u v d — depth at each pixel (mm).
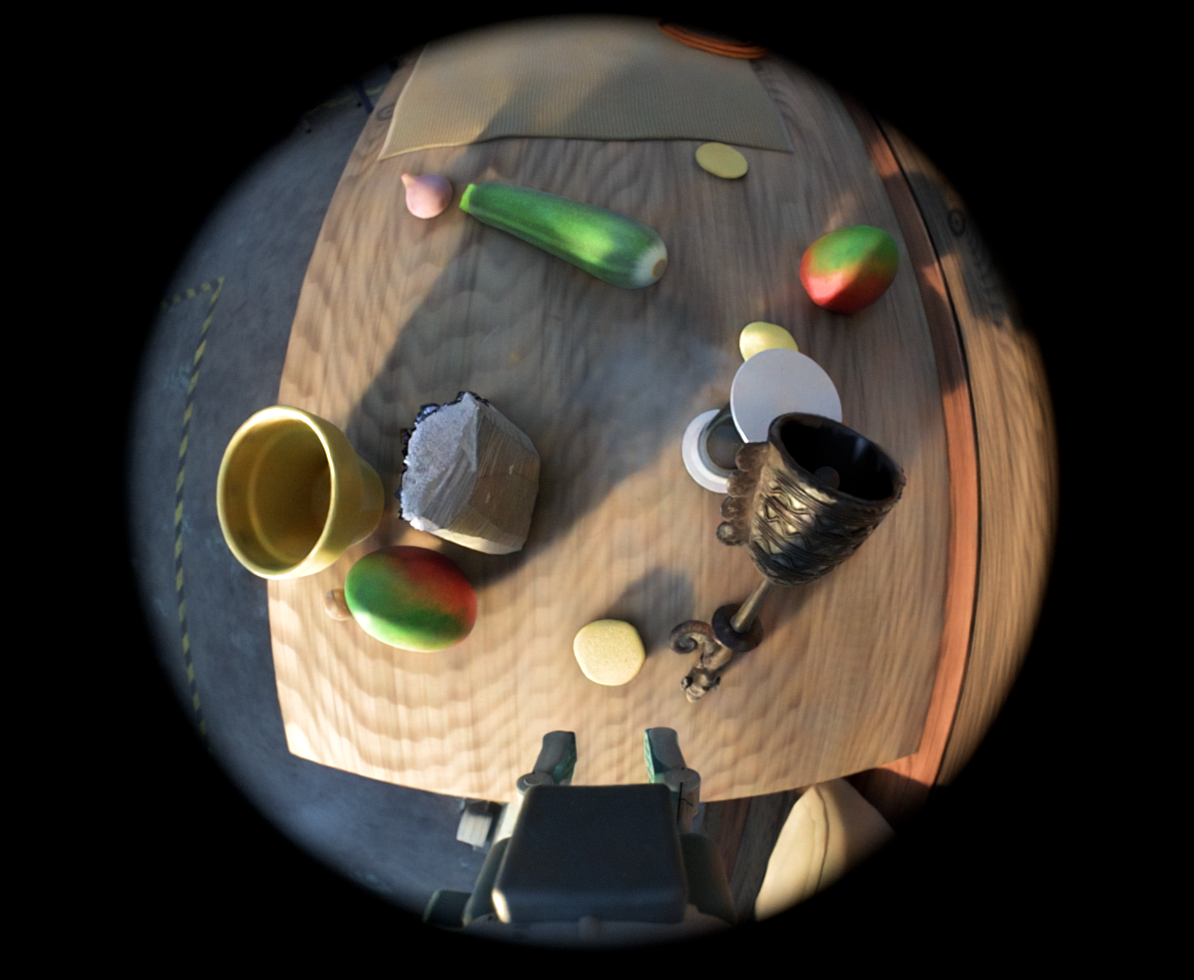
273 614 296
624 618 297
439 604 235
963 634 265
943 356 304
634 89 339
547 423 309
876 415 309
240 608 1133
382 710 290
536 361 313
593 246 241
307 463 278
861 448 167
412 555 247
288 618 296
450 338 315
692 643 255
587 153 331
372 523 284
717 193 327
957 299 270
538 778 125
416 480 166
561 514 303
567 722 290
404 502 160
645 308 316
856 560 299
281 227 1259
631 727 290
